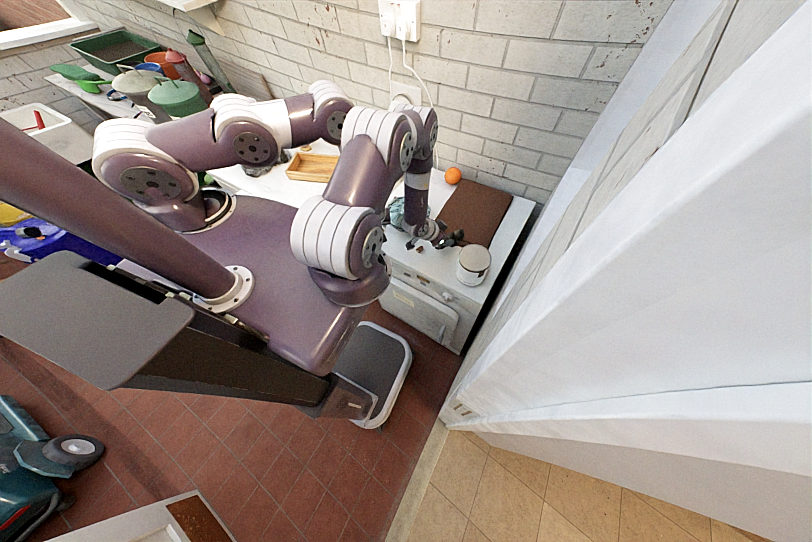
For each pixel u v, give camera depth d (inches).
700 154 2.92
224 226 21.50
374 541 49.92
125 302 12.98
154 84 55.15
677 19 23.45
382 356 55.89
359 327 59.61
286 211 22.01
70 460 55.37
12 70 82.89
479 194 45.68
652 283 3.63
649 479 15.51
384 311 71.55
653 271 3.49
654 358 4.73
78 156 84.22
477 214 43.37
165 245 13.51
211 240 20.80
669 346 4.34
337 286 14.98
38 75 85.55
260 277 18.70
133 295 13.15
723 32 4.87
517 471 53.12
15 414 61.86
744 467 9.64
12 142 9.59
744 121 2.58
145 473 58.21
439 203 46.39
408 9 34.93
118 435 62.14
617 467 17.19
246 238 20.70
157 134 17.67
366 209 13.49
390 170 14.78
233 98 18.82
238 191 55.45
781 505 10.19
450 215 43.57
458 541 49.23
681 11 23.14
